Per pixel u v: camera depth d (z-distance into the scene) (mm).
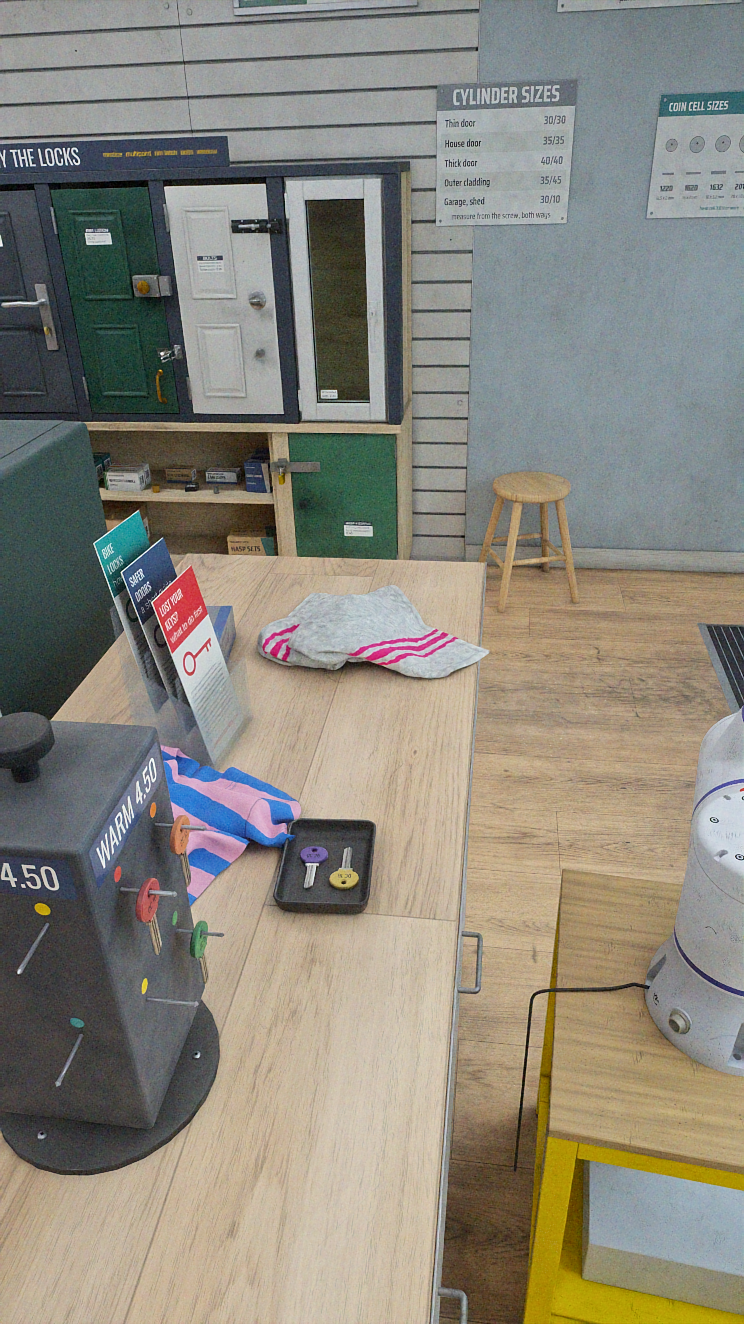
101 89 3047
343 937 784
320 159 3072
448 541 3723
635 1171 1258
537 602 3421
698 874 969
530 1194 1477
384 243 2846
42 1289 545
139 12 2918
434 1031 698
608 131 2904
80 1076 582
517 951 1927
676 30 2744
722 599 3399
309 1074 668
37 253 2986
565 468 3495
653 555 3617
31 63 3037
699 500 3485
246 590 1426
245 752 1035
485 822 2302
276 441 3211
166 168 2794
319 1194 590
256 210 2822
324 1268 551
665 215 2999
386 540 3349
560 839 2237
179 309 3016
